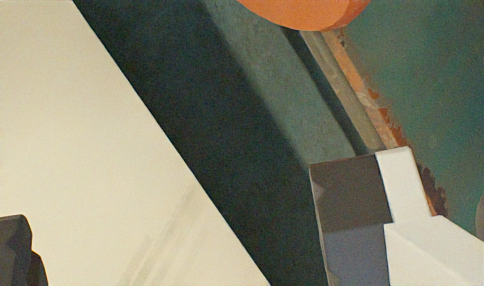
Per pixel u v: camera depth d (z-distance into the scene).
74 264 0.396
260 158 0.504
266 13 0.322
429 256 0.150
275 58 0.507
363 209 0.159
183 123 0.474
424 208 0.157
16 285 0.161
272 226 0.512
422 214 0.157
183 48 0.472
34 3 0.380
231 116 0.491
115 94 0.404
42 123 0.384
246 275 0.451
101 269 0.404
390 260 0.159
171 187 0.423
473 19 0.582
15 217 0.170
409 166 0.165
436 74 0.564
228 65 0.489
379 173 0.165
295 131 0.518
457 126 0.578
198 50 0.477
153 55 0.461
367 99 0.535
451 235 0.152
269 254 0.511
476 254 0.148
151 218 0.418
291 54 0.514
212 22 0.481
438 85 0.566
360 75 0.527
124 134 0.408
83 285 0.399
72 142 0.393
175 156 0.424
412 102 0.553
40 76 0.383
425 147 0.561
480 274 0.145
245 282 0.451
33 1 0.379
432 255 0.150
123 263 0.410
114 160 0.405
